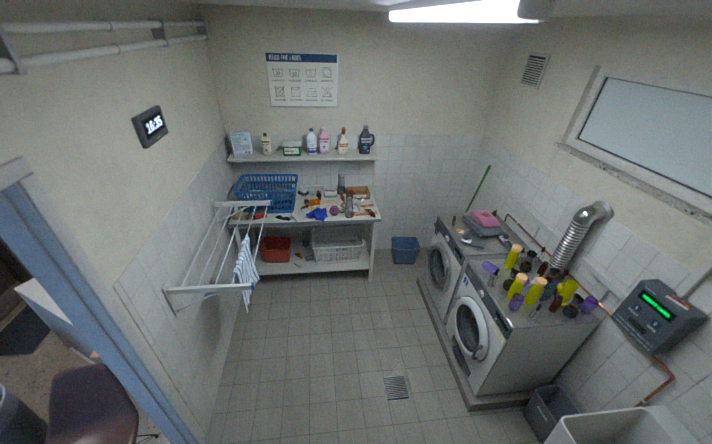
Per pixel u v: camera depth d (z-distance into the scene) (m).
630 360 1.666
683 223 1.406
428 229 3.699
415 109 2.830
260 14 2.280
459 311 2.329
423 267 3.542
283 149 2.707
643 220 1.578
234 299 2.825
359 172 3.140
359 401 2.267
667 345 1.432
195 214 2.006
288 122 2.768
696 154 1.399
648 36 1.522
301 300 3.066
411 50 2.537
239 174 3.003
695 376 1.377
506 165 2.695
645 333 1.488
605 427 1.552
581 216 1.789
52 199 0.939
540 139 2.281
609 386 1.795
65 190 0.989
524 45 2.415
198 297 2.004
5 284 2.794
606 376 1.812
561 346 1.907
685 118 1.435
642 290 1.491
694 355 1.377
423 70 2.639
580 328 1.804
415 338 2.737
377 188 3.277
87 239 1.074
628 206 1.652
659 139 1.547
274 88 2.584
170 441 1.841
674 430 1.398
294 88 2.602
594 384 1.895
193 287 1.589
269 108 2.679
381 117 2.838
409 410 2.225
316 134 2.863
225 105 2.624
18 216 0.873
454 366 2.421
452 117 2.916
